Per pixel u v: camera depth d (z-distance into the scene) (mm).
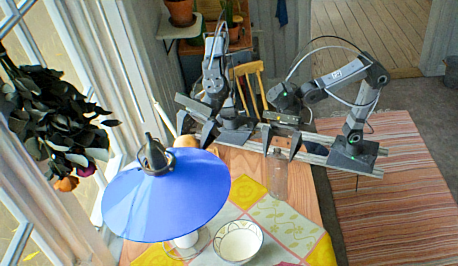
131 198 807
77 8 1223
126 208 802
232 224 1300
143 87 1488
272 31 3005
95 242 1145
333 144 1639
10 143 830
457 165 2699
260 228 1277
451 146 2843
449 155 2772
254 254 1206
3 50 756
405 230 2282
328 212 2374
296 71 3280
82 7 1234
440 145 2849
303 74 3292
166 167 807
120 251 1315
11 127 784
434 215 2367
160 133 1646
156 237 781
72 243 1069
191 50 2123
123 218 797
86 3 1245
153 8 1749
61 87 849
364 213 2367
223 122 1680
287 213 1423
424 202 2441
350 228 2284
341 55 3792
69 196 1025
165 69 1856
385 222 2321
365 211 2379
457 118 3091
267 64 3185
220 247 1264
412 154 2764
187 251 1298
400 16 4483
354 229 2279
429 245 2209
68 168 907
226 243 1291
